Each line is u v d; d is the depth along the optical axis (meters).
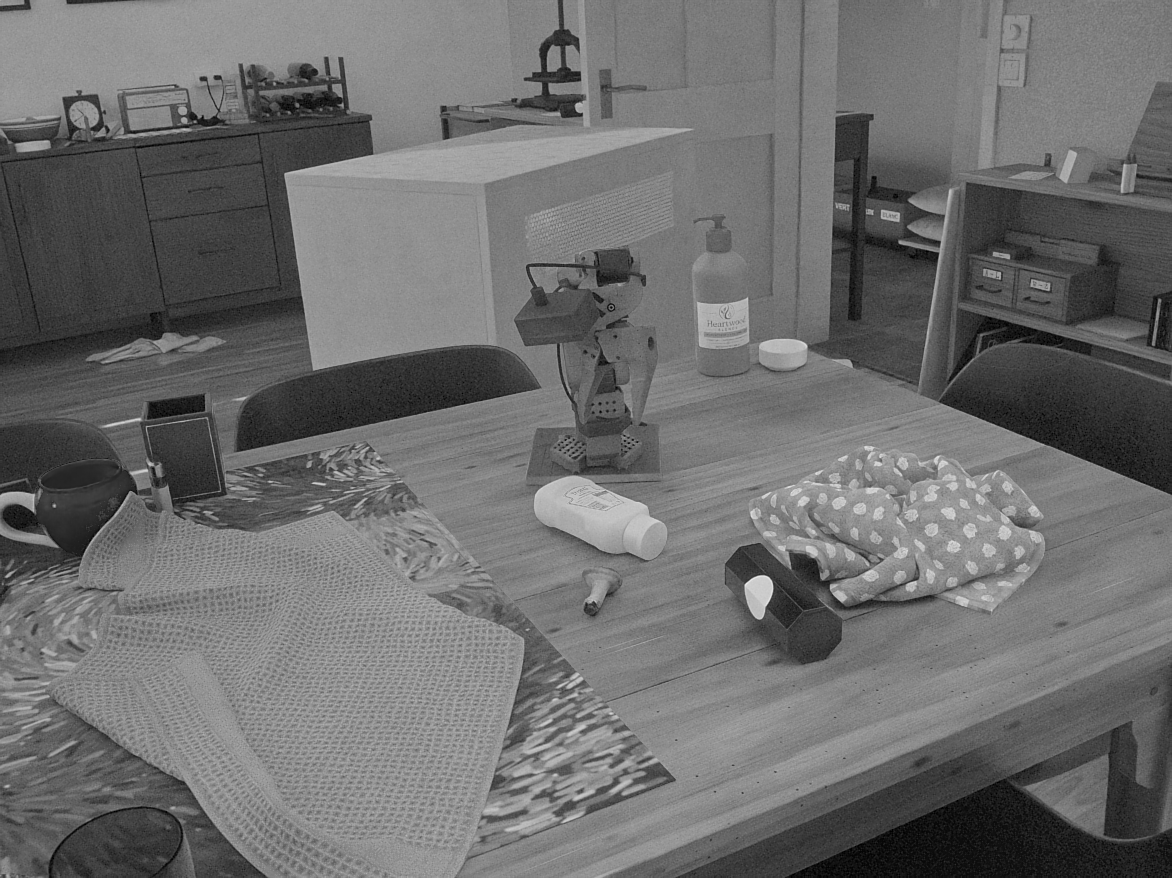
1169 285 2.792
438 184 2.453
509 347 2.561
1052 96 2.984
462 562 1.141
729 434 1.433
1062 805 1.848
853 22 6.093
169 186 4.548
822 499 1.116
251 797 0.784
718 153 3.769
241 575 1.120
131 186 4.475
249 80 4.940
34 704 0.939
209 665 0.978
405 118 5.447
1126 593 1.018
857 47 6.112
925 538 1.036
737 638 0.984
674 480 1.308
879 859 1.140
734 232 3.903
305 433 1.646
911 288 4.990
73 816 0.802
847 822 0.902
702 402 1.548
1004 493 1.123
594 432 1.265
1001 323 3.233
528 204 2.530
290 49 5.078
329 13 5.115
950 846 1.081
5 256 4.318
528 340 1.071
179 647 1.005
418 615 1.013
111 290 4.555
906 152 5.982
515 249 2.518
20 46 4.537
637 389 1.114
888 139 6.073
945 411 1.469
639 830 0.764
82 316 4.532
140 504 1.204
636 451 1.336
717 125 3.716
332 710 0.906
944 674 0.916
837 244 4.486
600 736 0.862
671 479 1.311
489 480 1.335
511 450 1.420
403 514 1.256
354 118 4.840
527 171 2.510
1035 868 0.981
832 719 0.868
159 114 4.691
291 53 5.086
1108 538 1.118
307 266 2.773
